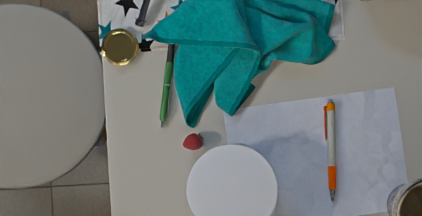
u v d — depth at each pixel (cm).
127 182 130.4
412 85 131.0
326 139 130.2
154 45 130.8
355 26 131.2
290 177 130.5
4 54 160.8
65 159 160.3
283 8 129.1
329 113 130.0
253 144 130.6
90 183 205.1
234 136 130.6
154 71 130.8
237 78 129.0
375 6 131.3
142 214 130.2
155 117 130.6
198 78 129.7
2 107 160.5
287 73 130.9
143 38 129.2
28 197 204.9
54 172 160.5
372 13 131.2
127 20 130.9
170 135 130.6
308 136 130.7
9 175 160.2
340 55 131.0
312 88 130.9
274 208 130.4
